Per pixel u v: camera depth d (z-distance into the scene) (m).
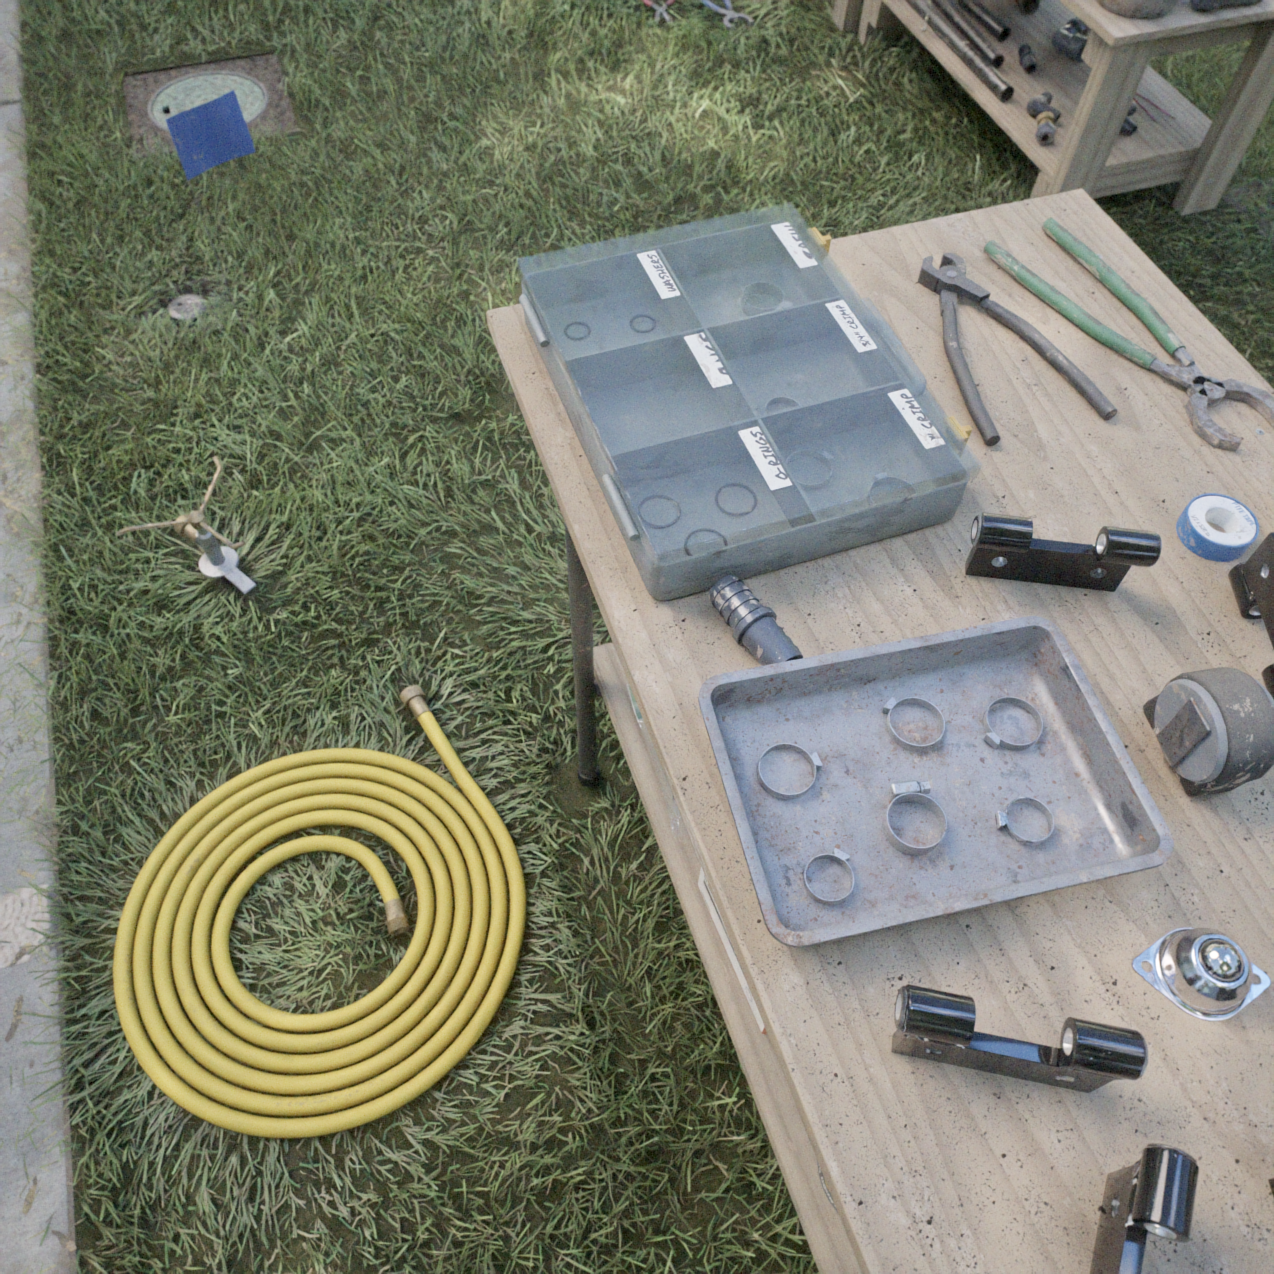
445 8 2.687
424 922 1.356
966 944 0.622
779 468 0.744
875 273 0.965
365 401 1.904
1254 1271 0.532
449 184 2.210
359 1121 1.228
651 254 0.874
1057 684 0.703
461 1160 1.223
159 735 1.522
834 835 0.656
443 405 1.902
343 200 2.233
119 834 1.437
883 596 0.762
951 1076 0.581
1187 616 0.757
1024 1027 0.596
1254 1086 0.581
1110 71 1.889
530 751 1.519
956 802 0.669
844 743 0.691
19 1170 1.209
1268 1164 0.560
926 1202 0.547
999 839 0.656
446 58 2.554
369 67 2.525
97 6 2.660
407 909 1.387
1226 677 0.646
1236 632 0.750
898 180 2.289
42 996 1.317
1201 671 0.663
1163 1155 0.505
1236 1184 0.554
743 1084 1.275
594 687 1.287
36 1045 1.285
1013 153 2.361
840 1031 0.593
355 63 2.534
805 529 0.739
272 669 1.583
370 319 1.991
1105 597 0.765
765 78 2.530
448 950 1.339
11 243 2.134
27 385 1.909
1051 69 2.319
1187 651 0.740
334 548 1.668
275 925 1.367
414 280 2.093
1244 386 0.875
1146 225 2.236
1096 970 0.615
